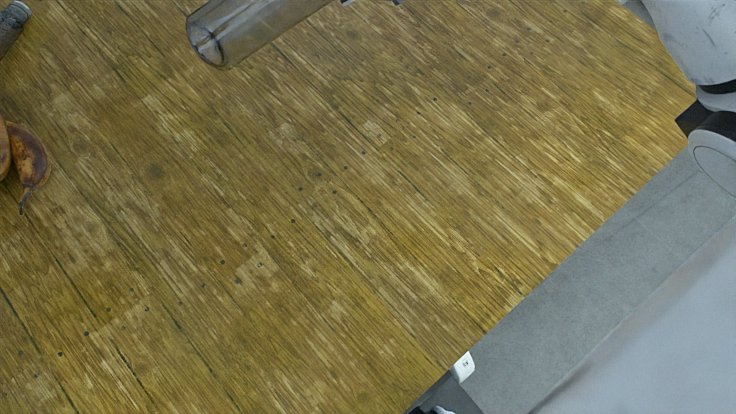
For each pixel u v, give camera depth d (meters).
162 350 0.579
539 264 0.625
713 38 0.342
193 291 0.605
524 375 1.362
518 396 1.342
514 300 0.607
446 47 0.751
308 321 0.594
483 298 0.608
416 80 0.727
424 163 0.676
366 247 0.630
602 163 0.681
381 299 0.605
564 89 0.725
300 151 0.680
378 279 0.615
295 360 0.577
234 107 0.705
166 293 0.604
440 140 0.690
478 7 0.781
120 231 0.633
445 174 0.670
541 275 0.620
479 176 0.670
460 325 0.595
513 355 1.382
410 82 0.726
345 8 0.776
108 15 0.763
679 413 0.063
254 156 0.676
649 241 1.515
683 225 1.536
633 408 0.066
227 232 0.634
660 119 0.709
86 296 0.601
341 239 0.633
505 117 0.706
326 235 0.635
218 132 0.689
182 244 0.628
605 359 0.081
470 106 0.712
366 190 0.660
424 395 1.162
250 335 0.587
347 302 0.603
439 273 0.619
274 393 0.563
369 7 0.778
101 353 0.577
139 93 0.711
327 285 0.611
